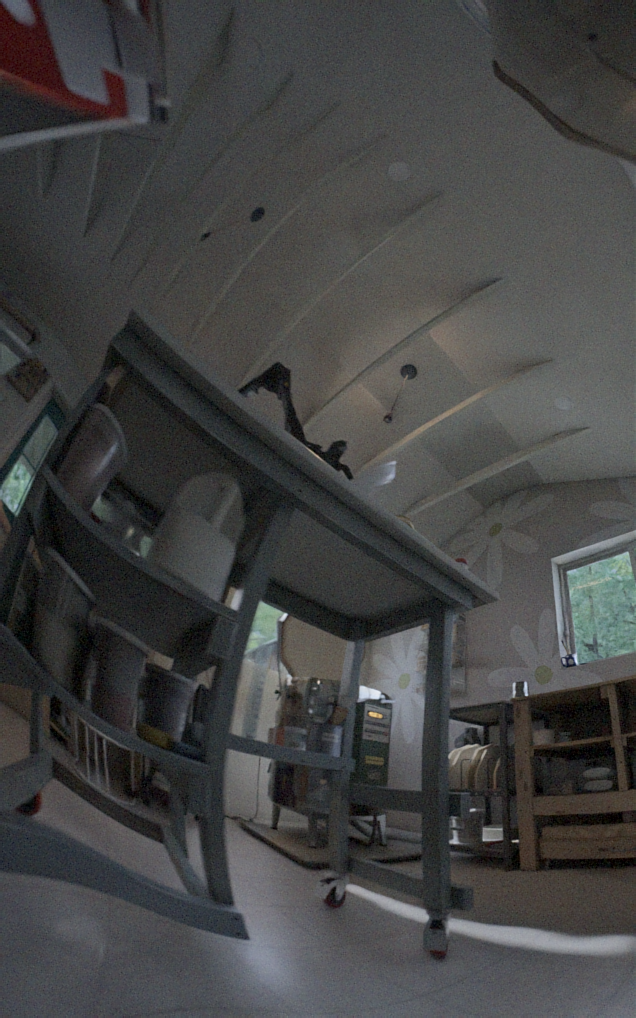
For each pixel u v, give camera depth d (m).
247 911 0.421
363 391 2.319
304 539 0.868
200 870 0.502
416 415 2.624
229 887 0.262
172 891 0.139
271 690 2.342
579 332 1.800
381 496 2.996
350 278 1.629
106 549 0.261
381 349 2.119
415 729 2.728
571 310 1.677
